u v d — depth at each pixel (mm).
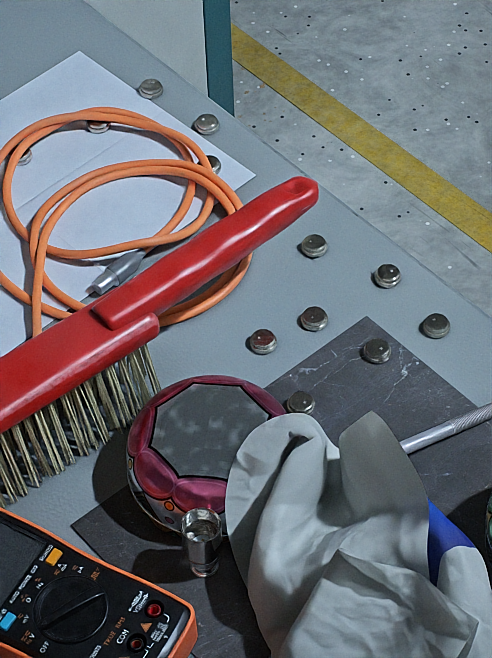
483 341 896
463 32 2288
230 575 802
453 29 2293
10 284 924
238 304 918
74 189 977
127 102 1030
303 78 2233
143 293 834
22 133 994
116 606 761
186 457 799
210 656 773
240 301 920
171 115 1022
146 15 1704
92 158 997
